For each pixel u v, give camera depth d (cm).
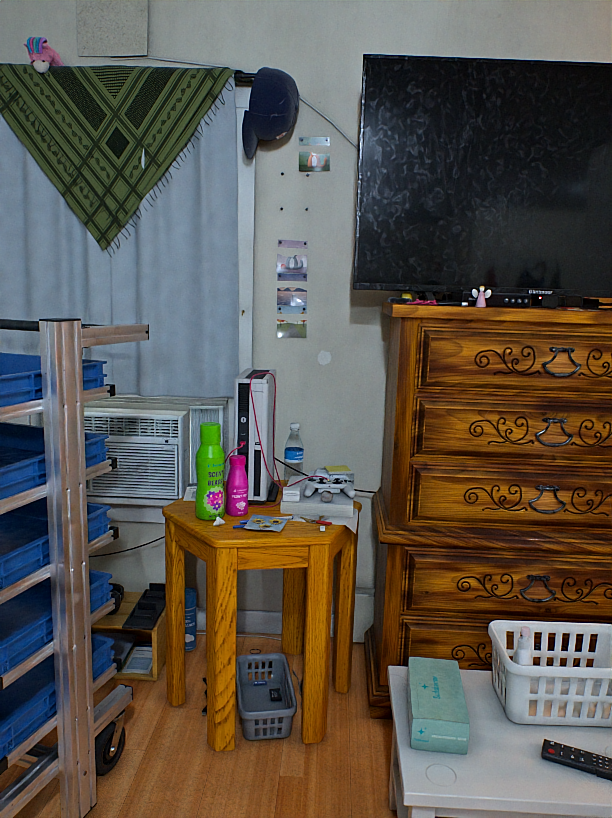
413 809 123.8
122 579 243.2
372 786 170.0
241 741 185.2
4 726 135.6
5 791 140.0
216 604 172.8
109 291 215.0
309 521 183.0
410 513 185.8
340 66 207.5
